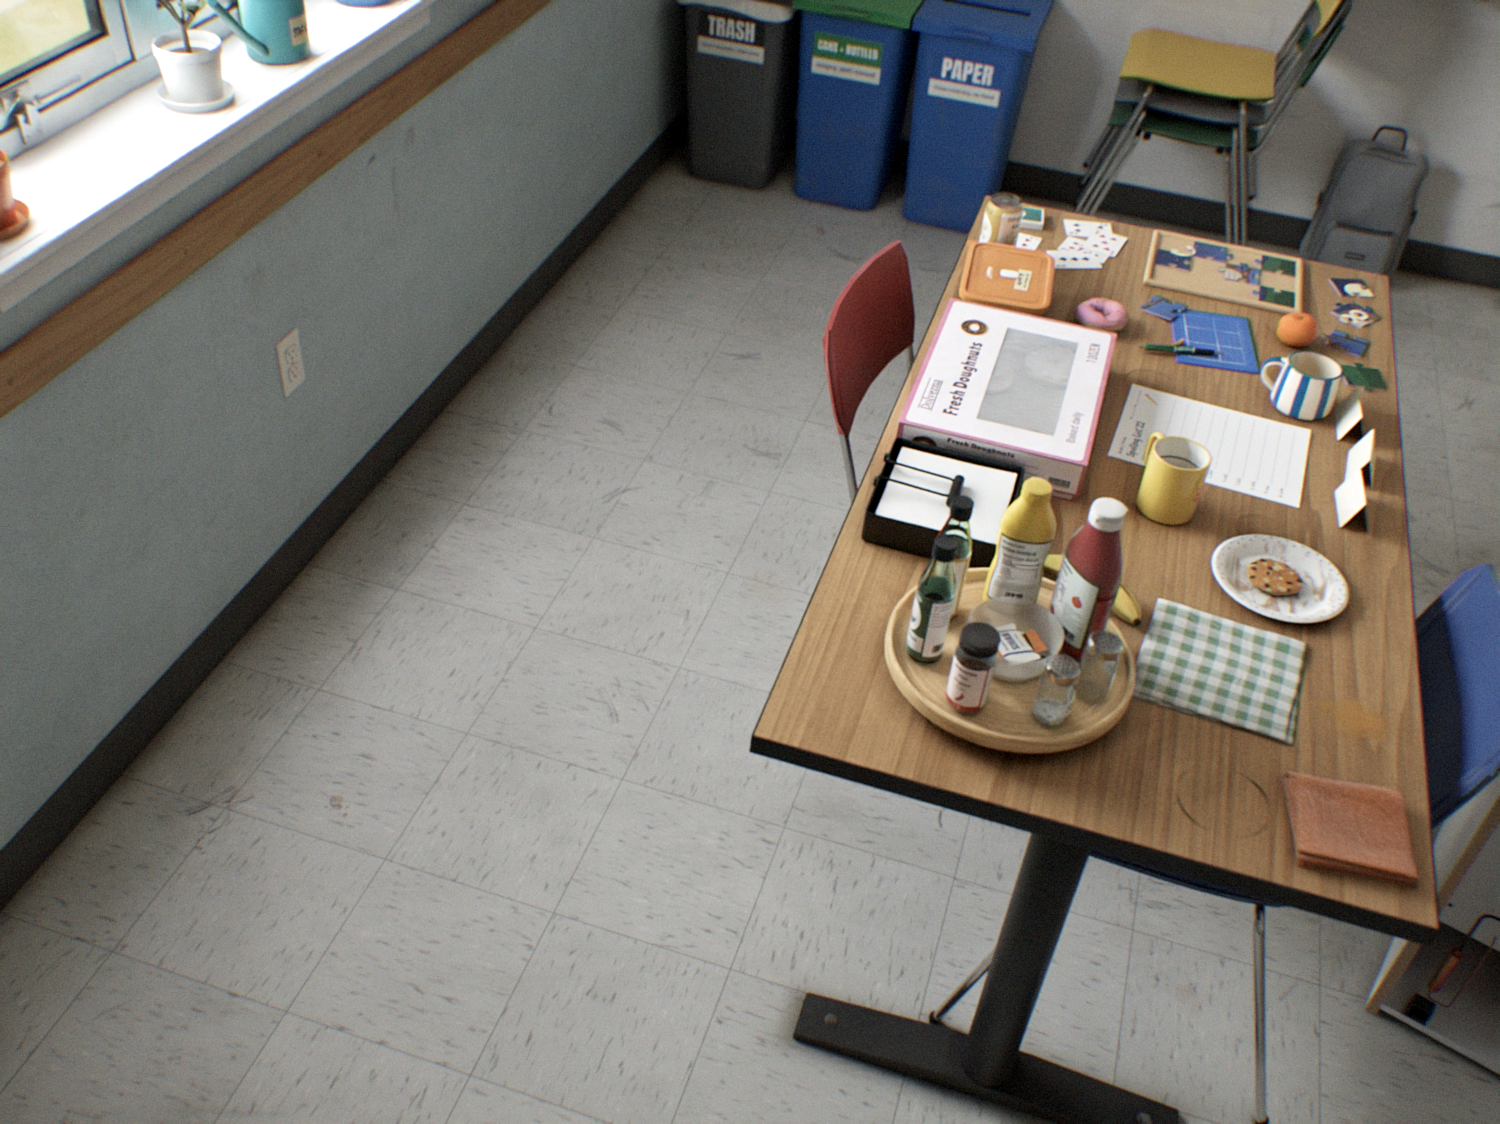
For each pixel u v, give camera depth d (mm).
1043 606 1768
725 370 3558
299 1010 2123
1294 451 2128
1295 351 2359
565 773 2514
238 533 2614
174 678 2522
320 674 2656
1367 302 2508
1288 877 1509
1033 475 1982
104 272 2086
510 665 2710
